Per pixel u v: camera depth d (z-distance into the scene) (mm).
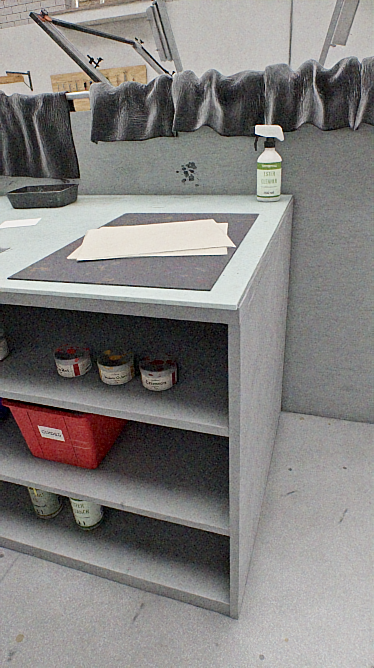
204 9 5036
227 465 1096
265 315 971
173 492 1028
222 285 711
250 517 1097
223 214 1169
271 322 1110
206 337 1109
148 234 1003
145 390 913
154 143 1458
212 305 653
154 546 1221
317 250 1455
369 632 1031
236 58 5175
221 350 1045
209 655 1010
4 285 777
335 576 1163
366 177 1304
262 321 930
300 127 1297
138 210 1307
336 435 1662
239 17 4966
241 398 755
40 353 1086
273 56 5045
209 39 5169
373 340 1541
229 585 1106
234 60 5192
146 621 1089
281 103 1227
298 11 4764
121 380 934
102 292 716
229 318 665
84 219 1239
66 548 1230
